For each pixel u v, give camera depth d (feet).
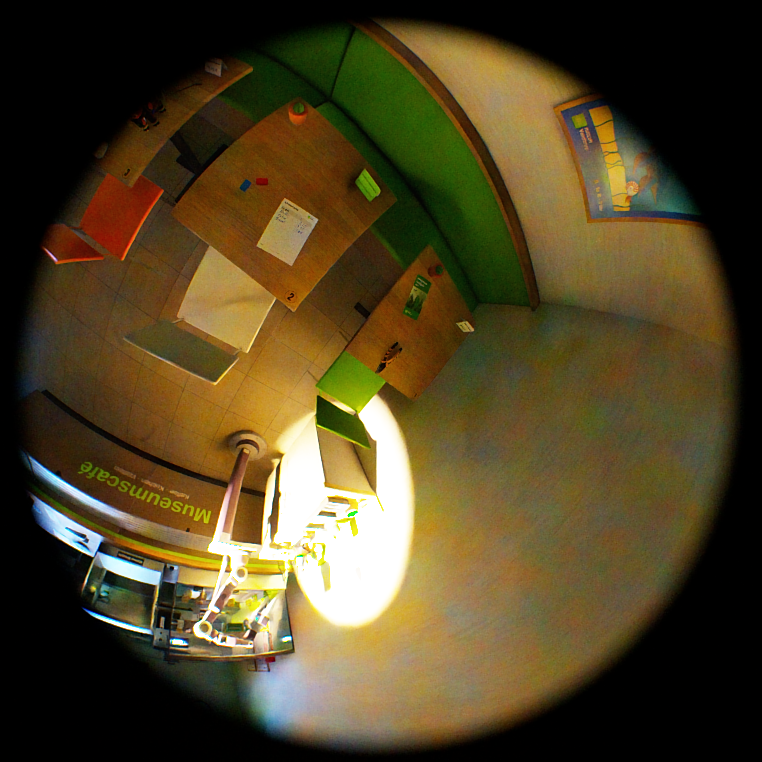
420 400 4.349
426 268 2.579
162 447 3.871
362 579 2.824
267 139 1.113
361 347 2.734
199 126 1.329
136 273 2.219
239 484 3.680
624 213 0.850
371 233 3.116
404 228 2.959
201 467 4.657
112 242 1.134
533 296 2.928
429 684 1.058
